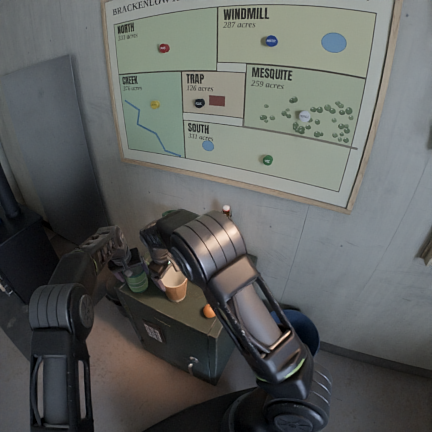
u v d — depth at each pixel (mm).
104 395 1038
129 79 862
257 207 951
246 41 621
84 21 799
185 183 1049
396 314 902
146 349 1267
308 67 592
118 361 1210
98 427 896
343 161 692
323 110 640
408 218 686
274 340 318
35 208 2119
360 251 839
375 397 991
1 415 826
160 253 673
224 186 967
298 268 1022
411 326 894
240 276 321
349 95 583
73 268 385
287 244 981
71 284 339
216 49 671
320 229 873
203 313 844
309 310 1134
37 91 1125
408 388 991
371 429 857
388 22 431
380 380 1065
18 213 1254
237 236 329
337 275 946
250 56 643
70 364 270
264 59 632
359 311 992
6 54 1128
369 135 608
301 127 698
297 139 724
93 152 1221
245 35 612
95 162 1258
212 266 310
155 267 720
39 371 1082
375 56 494
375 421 886
